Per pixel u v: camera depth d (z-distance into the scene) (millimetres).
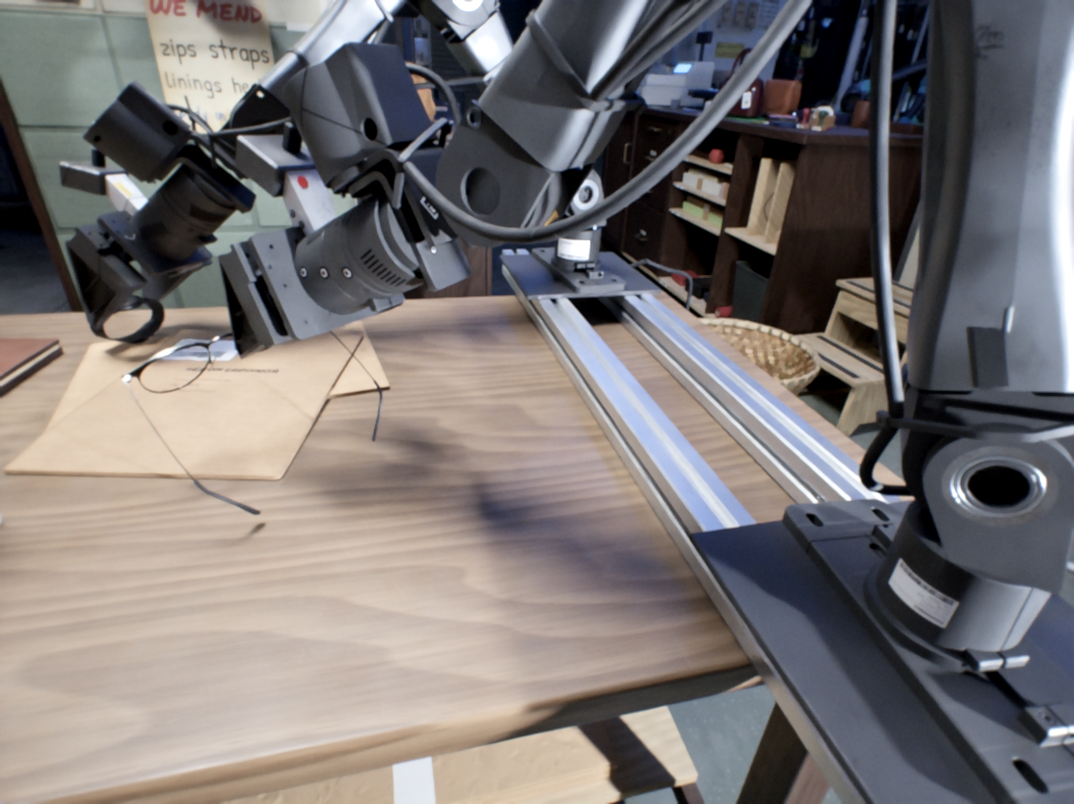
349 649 338
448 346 713
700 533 370
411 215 346
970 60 194
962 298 222
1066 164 194
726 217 2518
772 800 580
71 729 292
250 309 396
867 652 297
